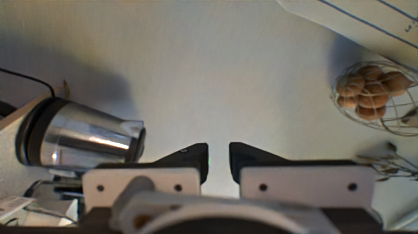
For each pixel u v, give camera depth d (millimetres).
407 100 552
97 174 67
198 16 408
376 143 639
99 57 443
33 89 477
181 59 456
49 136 363
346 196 62
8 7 382
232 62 466
